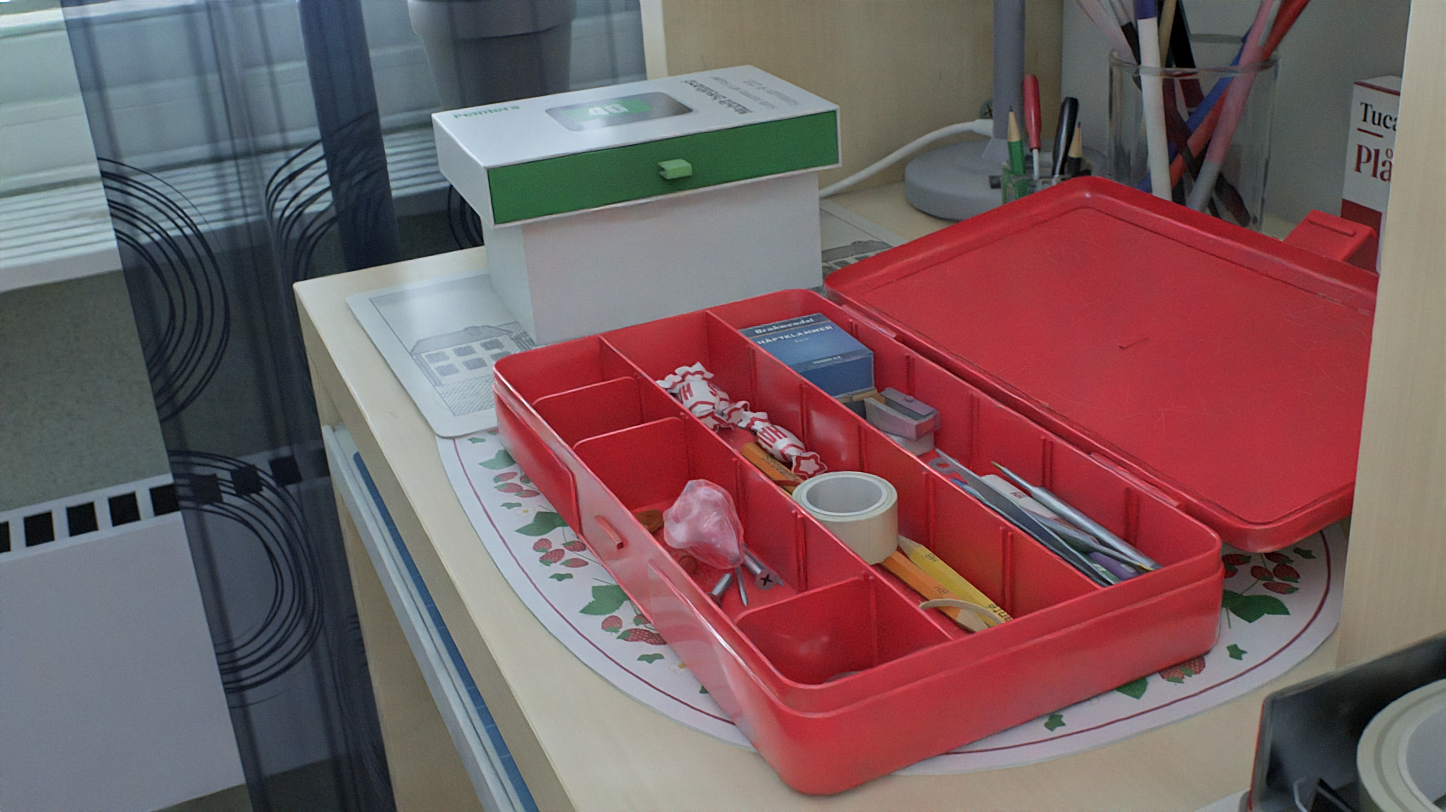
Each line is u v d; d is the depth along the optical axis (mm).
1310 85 792
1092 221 705
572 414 602
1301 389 543
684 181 723
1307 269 619
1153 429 540
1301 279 616
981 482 522
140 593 1169
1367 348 559
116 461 1226
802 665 461
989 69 943
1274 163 829
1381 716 389
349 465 807
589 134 722
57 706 1175
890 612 454
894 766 426
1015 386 583
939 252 708
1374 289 590
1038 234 704
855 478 534
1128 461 507
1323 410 529
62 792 1202
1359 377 543
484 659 520
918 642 442
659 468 575
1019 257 687
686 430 572
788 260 770
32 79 1137
